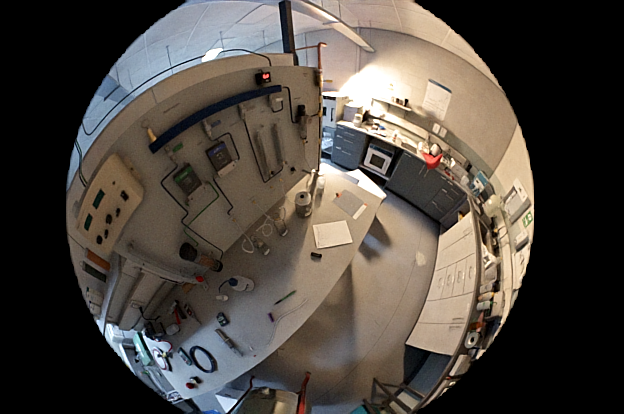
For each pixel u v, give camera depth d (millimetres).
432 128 1168
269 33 924
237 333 427
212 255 556
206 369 221
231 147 398
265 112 417
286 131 560
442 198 1263
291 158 699
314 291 569
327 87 1910
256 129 436
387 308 1041
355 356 743
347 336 928
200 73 235
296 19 535
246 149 453
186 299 501
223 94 260
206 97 227
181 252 355
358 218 794
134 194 143
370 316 1029
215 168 366
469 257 528
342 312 1114
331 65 1473
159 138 171
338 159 2349
